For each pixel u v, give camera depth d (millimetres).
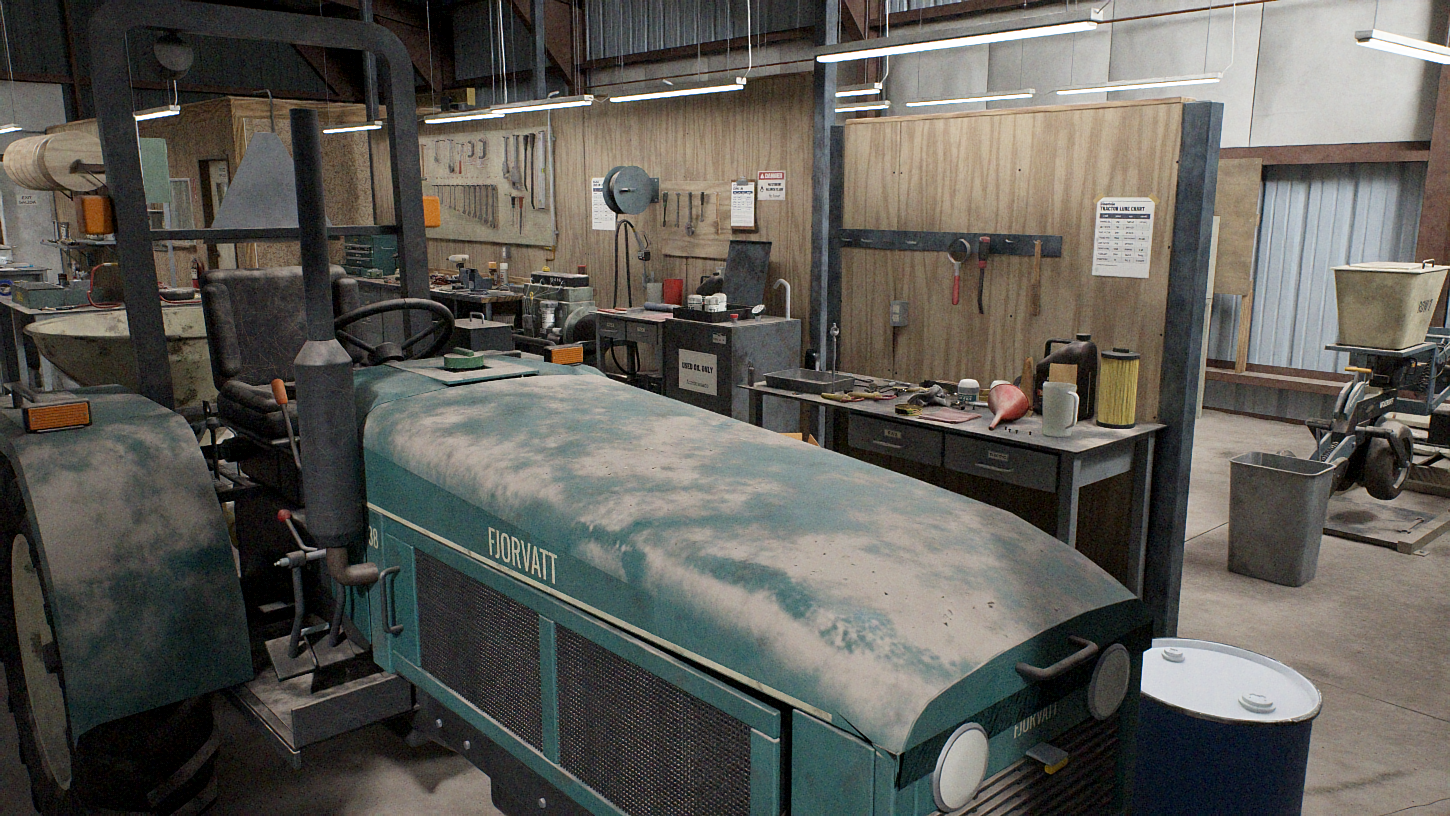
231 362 3066
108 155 2800
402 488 2002
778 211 6790
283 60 18100
